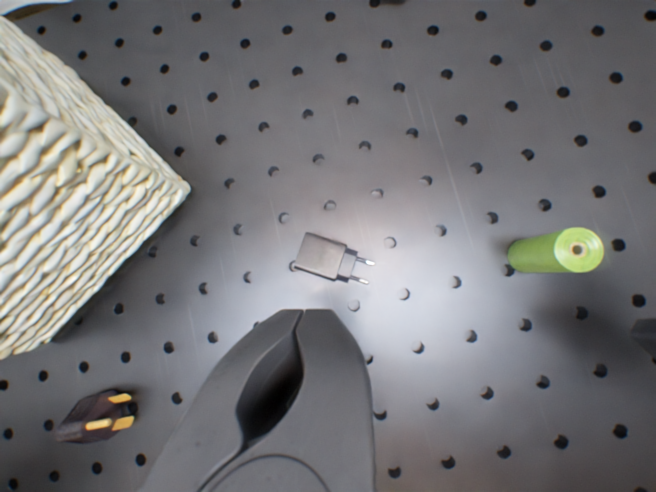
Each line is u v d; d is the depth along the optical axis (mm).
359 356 108
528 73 275
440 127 279
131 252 285
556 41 275
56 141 165
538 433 245
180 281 294
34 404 298
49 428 298
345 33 300
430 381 259
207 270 292
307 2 308
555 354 249
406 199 276
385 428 259
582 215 258
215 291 289
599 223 256
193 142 307
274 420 127
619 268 250
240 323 283
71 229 213
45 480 289
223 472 74
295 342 136
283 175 292
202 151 305
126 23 331
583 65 270
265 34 310
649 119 259
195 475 74
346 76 295
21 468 293
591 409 242
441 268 267
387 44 300
